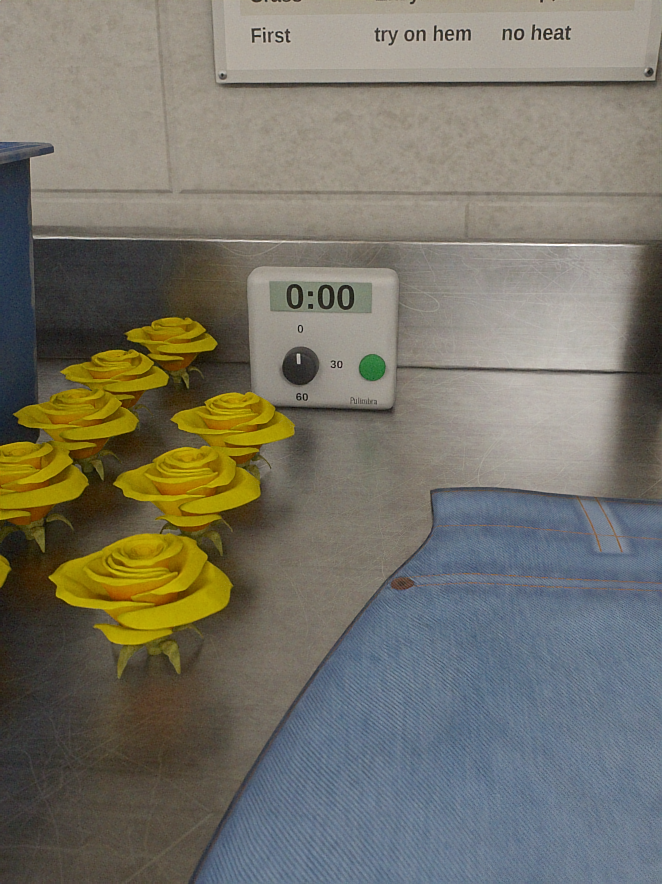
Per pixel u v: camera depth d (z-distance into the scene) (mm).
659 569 344
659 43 517
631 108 540
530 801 232
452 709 268
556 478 438
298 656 305
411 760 249
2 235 408
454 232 580
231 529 385
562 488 427
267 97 558
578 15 515
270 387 524
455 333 592
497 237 579
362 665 294
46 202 600
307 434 494
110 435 419
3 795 246
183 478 350
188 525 342
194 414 432
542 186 563
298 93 556
